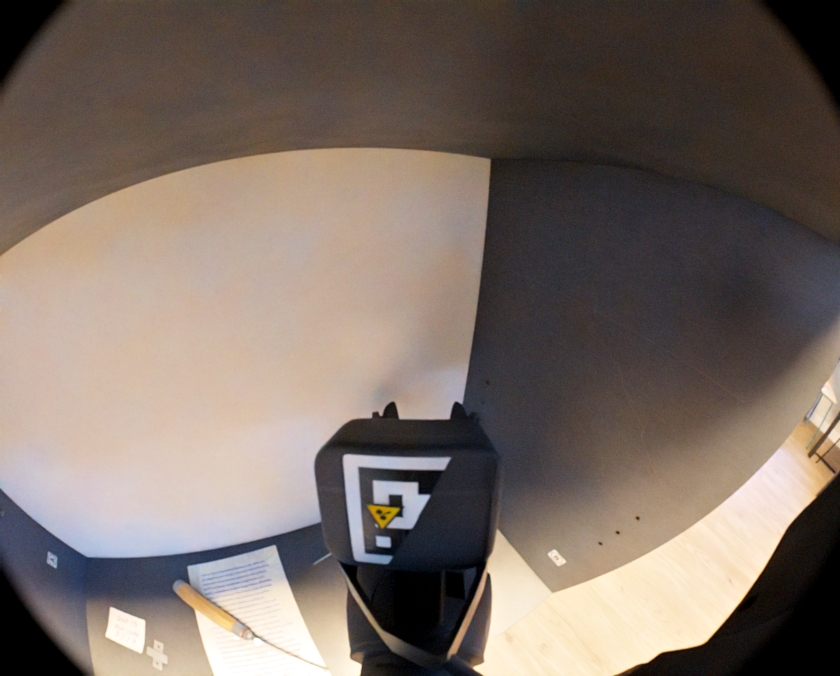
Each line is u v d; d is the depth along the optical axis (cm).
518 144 11.9
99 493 13.5
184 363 15.8
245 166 12.8
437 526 6.3
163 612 13.1
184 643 10.5
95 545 13.5
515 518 28.8
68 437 10.4
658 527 11.6
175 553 22.6
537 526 24.9
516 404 25.4
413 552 6.3
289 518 30.2
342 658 16.0
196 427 18.2
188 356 15.8
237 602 19.7
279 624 18.6
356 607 6.6
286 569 26.2
